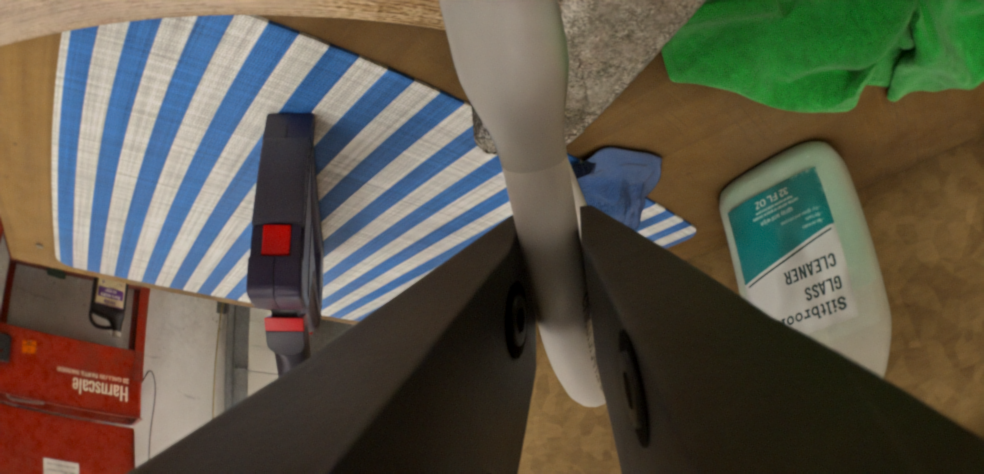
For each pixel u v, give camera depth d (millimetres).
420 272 450
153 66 187
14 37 110
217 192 296
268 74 210
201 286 440
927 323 290
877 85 219
